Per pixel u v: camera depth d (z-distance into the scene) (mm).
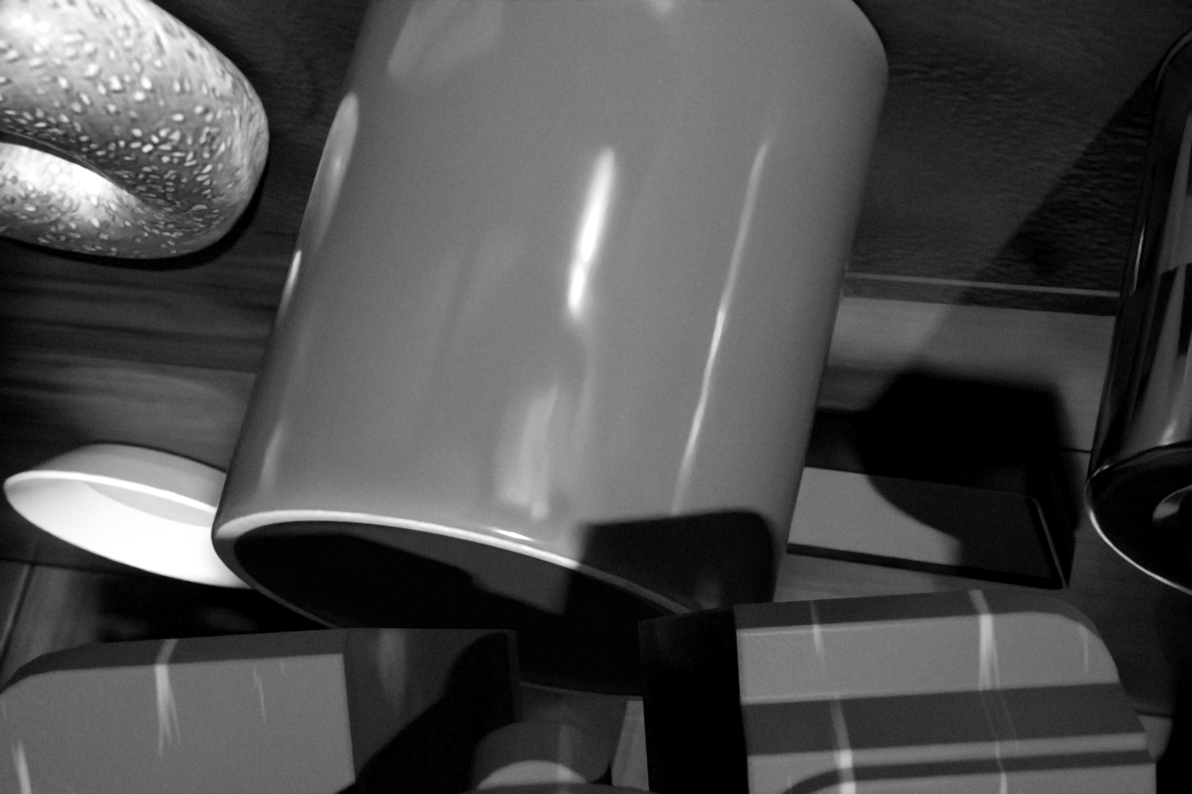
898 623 200
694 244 359
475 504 341
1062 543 566
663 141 361
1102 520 368
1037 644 200
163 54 433
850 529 582
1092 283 459
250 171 465
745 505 360
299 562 382
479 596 376
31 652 836
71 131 435
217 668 202
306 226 381
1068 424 525
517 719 273
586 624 377
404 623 402
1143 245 363
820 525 585
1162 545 373
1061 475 553
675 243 357
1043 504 537
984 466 534
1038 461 533
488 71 365
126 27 430
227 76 447
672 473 350
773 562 369
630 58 363
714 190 362
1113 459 350
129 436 689
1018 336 489
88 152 442
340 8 428
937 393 526
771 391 365
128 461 685
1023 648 200
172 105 436
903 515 565
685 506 351
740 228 363
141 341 613
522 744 182
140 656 204
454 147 362
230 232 533
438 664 236
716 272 360
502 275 352
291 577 390
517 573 360
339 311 361
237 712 202
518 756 180
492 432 345
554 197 356
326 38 439
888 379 525
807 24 376
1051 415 522
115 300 590
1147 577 602
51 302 602
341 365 356
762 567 365
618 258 354
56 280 587
